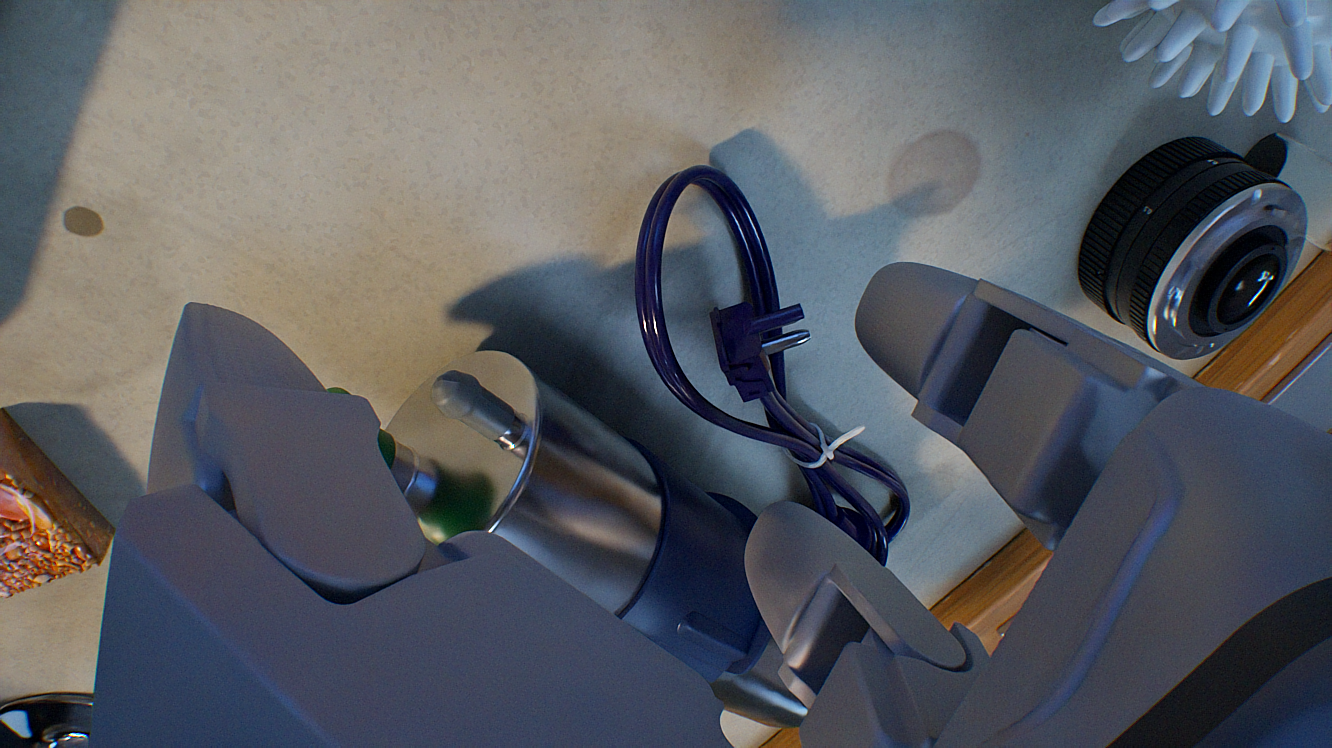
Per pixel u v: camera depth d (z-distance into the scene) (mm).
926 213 208
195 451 60
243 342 76
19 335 156
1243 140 228
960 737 72
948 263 221
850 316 222
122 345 164
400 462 159
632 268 191
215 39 137
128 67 135
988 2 177
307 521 52
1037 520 98
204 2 133
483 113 159
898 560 304
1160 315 212
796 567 152
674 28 161
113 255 153
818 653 147
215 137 147
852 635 148
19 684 212
